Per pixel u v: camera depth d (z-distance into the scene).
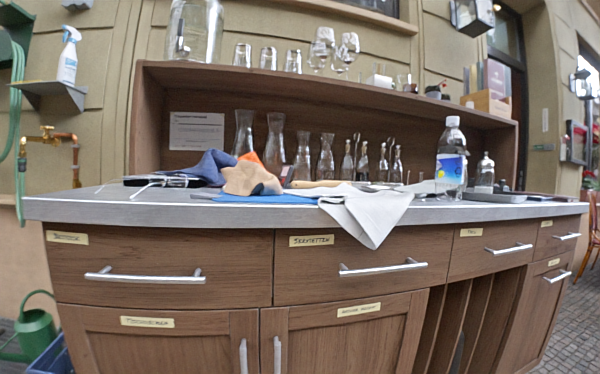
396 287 0.473
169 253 0.359
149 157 0.723
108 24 0.784
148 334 0.359
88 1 0.719
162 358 0.374
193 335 0.379
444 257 0.500
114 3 0.777
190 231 0.364
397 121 1.049
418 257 0.480
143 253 0.348
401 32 1.114
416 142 1.084
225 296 0.387
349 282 0.444
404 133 1.063
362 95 0.842
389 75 1.116
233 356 0.400
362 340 0.475
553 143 1.634
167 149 0.827
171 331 0.369
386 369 0.504
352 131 0.998
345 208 0.400
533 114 1.808
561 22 1.549
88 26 0.760
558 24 1.531
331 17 1.018
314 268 0.423
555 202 0.656
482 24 1.008
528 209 0.546
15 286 0.733
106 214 0.312
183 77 0.708
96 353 0.340
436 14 1.160
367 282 0.454
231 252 0.384
